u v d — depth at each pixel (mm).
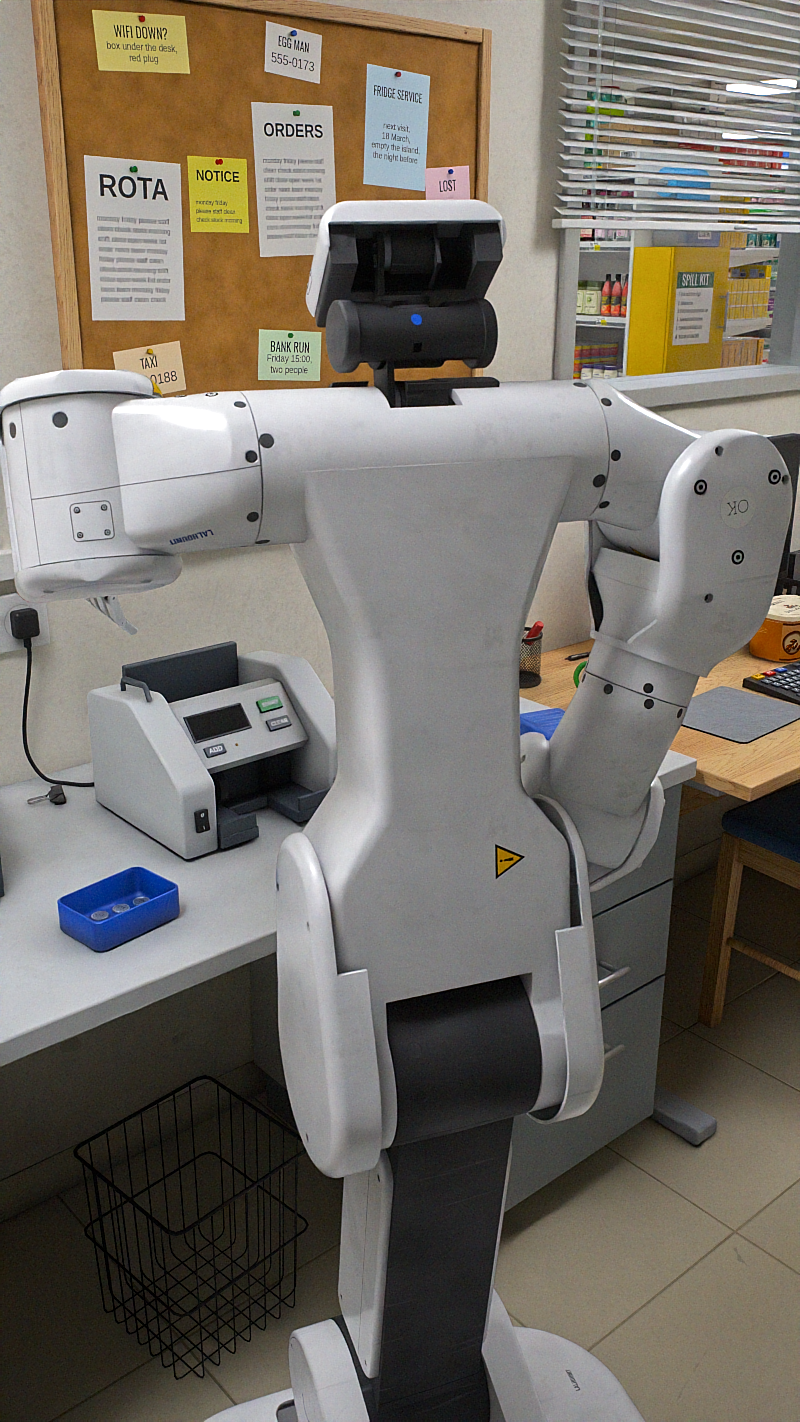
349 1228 1085
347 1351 1129
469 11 2028
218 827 1654
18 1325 1854
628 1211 2079
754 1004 2652
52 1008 1296
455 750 875
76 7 1605
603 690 956
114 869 1588
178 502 791
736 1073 2429
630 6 2226
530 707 2158
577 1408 1287
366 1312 1065
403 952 894
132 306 1762
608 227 2306
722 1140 2246
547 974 942
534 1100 954
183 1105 2244
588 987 936
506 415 846
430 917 896
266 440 788
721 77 2426
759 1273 1953
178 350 1826
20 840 1665
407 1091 903
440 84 2009
